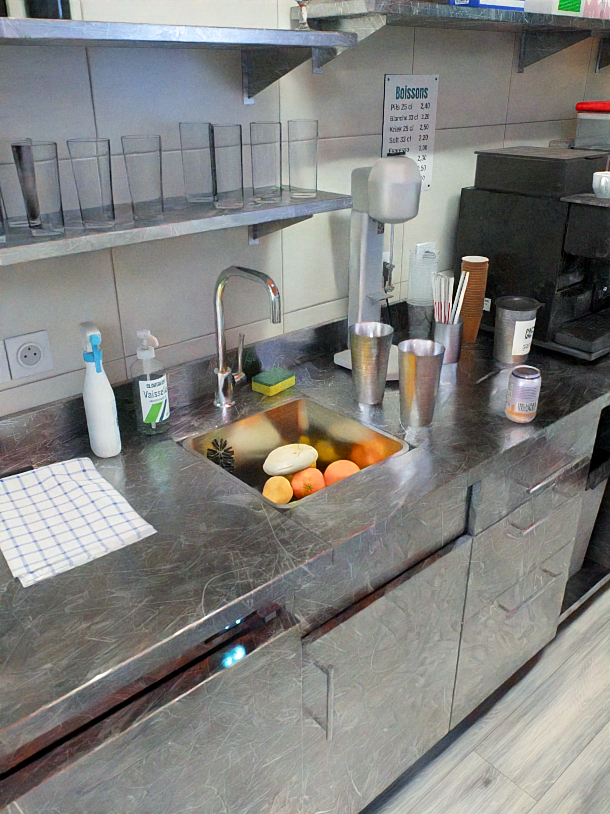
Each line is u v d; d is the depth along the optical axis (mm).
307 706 1259
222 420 1533
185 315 1566
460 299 1813
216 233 1550
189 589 1030
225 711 1066
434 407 1502
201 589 1030
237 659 1051
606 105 2024
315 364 1827
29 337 1334
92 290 1399
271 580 1048
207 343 1633
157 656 936
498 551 1580
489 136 2077
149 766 990
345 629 1259
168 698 985
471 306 1915
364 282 1722
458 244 2009
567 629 2197
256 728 1135
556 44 1965
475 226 1948
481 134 2049
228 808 1157
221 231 1557
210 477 1316
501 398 1630
